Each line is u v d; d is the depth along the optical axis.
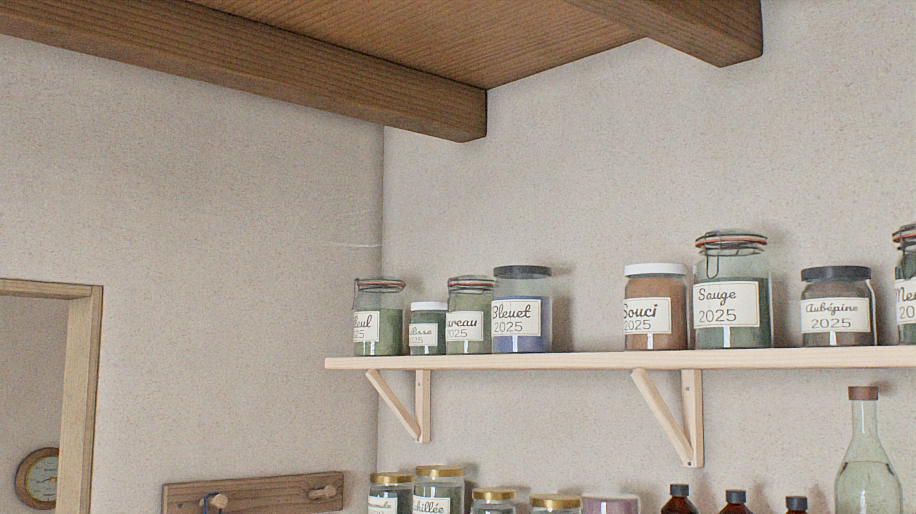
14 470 2.878
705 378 1.407
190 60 1.419
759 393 1.336
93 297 1.625
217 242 1.803
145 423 1.667
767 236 1.351
